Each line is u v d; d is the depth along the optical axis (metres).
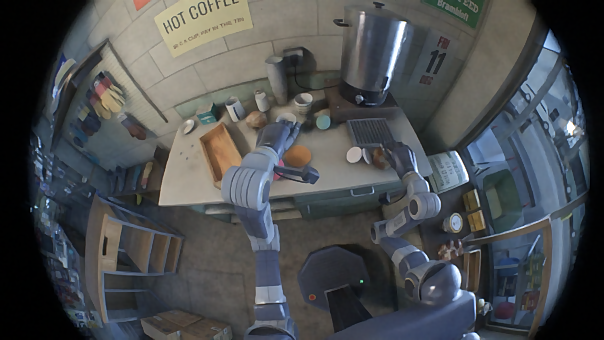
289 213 1.346
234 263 1.260
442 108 0.937
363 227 1.363
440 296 0.203
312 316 1.038
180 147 0.725
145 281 1.056
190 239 1.348
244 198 0.229
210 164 0.635
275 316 0.288
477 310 0.276
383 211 1.324
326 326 0.986
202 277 1.181
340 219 1.407
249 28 0.473
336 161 0.638
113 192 0.988
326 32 0.540
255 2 0.371
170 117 0.794
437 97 0.889
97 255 0.331
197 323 0.813
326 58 0.668
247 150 0.682
